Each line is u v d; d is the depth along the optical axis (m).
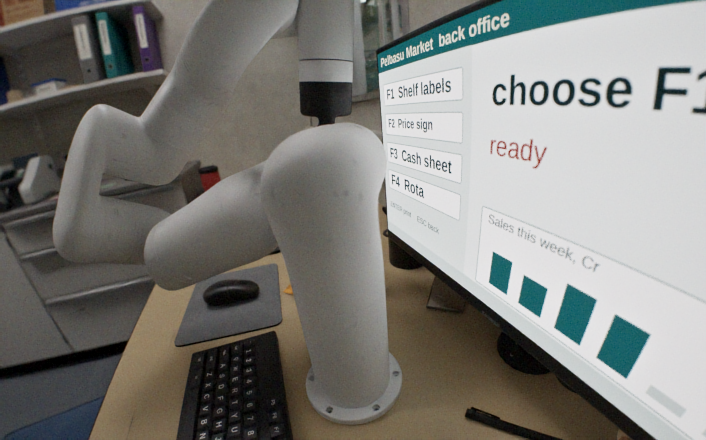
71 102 1.245
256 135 1.719
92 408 0.569
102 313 1.213
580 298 0.194
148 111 0.314
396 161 0.430
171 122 0.318
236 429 0.280
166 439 0.280
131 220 0.307
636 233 0.148
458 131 0.285
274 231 0.233
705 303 0.114
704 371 0.115
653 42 0.112
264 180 0.208
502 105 0.224
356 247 0.227
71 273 1.097
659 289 0.138
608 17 0.128
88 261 0.278
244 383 0.339
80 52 0.999
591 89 0.153
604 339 0.178
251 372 0.355
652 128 0.126
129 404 0.322
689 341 0.123
